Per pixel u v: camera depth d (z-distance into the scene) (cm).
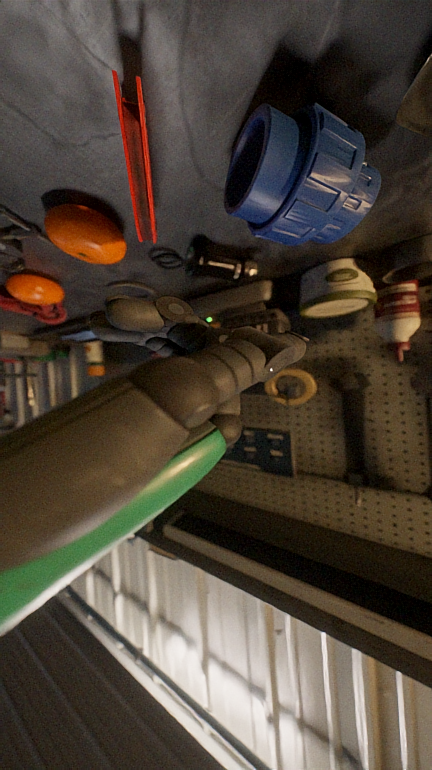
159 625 89.1
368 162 17.1
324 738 57.8
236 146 14.5
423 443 41.2
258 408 57.8
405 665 26.8
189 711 81.3
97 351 84.7
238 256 30.0
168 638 86.1
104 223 20.0
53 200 19.4
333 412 48.8
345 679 54.7
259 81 12.1
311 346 50.5
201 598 76.2
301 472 52.8
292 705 61.9
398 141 15.6
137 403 5.0
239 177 16.0
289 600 34.7
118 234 21.5
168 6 9.5
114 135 14.4
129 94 12.4
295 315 52.1
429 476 41.0
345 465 48.0
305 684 59.8
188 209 21.2
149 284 37.9
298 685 60.5
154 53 10.9
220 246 27.5
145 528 51.1
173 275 34.9
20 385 151.7
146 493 6.0
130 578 97.6
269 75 11.8
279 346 7.8
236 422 9.0
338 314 40.5
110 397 5.1
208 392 5.9
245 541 43.4
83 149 15.2
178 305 10.3
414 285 35.7
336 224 16.6
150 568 88.5
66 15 9.6
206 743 76.0
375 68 11.7
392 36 10.6
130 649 87.7
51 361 126.4
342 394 47.7
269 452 55.5
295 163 12.5
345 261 31.4
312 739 59.5
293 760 62.4
